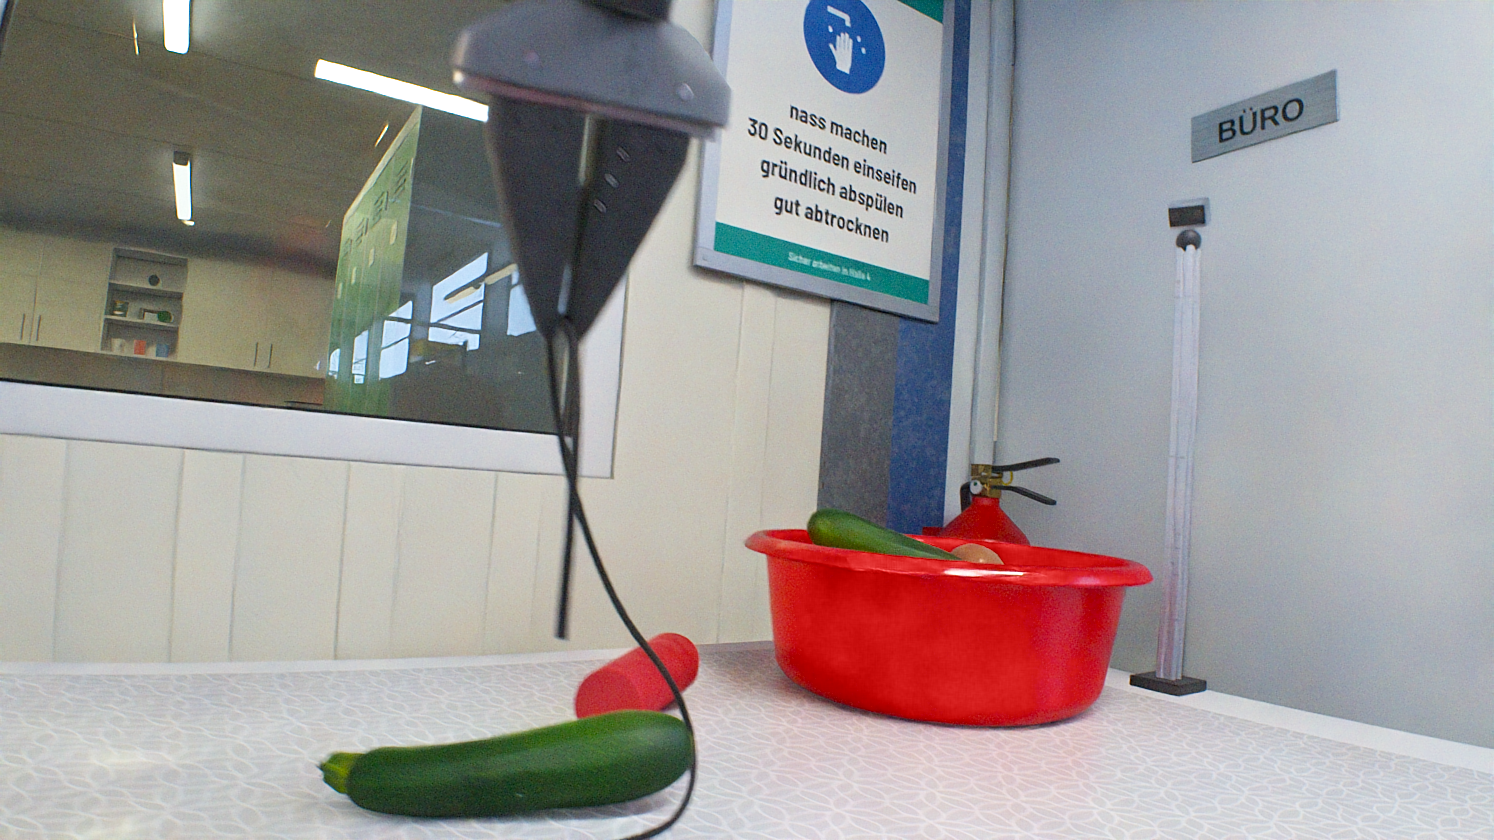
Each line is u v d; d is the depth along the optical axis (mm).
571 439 330
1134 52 1299
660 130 345
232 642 843
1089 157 1369
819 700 751
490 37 297
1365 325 964
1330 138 1013
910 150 1371
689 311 1157
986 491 1312
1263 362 1080
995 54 1501
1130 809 518
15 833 341
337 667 731
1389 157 945
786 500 1252
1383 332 944
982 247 1491
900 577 680
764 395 1222
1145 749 656
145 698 572
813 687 746
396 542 935
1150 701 826
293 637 877
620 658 627
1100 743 668
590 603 1074
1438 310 889
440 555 968
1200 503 1146
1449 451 869
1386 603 915
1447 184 884
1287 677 1011
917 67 1382
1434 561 873
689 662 705
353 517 909
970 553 932
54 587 745
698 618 1165
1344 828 485
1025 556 965
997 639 672
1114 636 751
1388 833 474
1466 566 843
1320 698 971
